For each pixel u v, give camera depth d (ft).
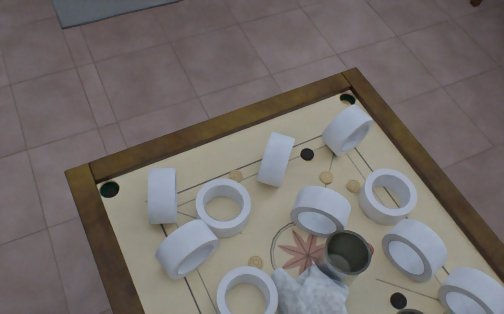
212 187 2.970
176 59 5.940
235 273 2.672
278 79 5.865
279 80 5.857
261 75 5.883
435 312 2.781
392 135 3.428
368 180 3.074
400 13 6.730
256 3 6.641
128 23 6.246
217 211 3.053
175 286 2.767
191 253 2.551
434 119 5.672
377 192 3.211
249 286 2.795
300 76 5.918
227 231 2.869
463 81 6.059
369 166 3.324
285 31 6.359
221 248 2.915
